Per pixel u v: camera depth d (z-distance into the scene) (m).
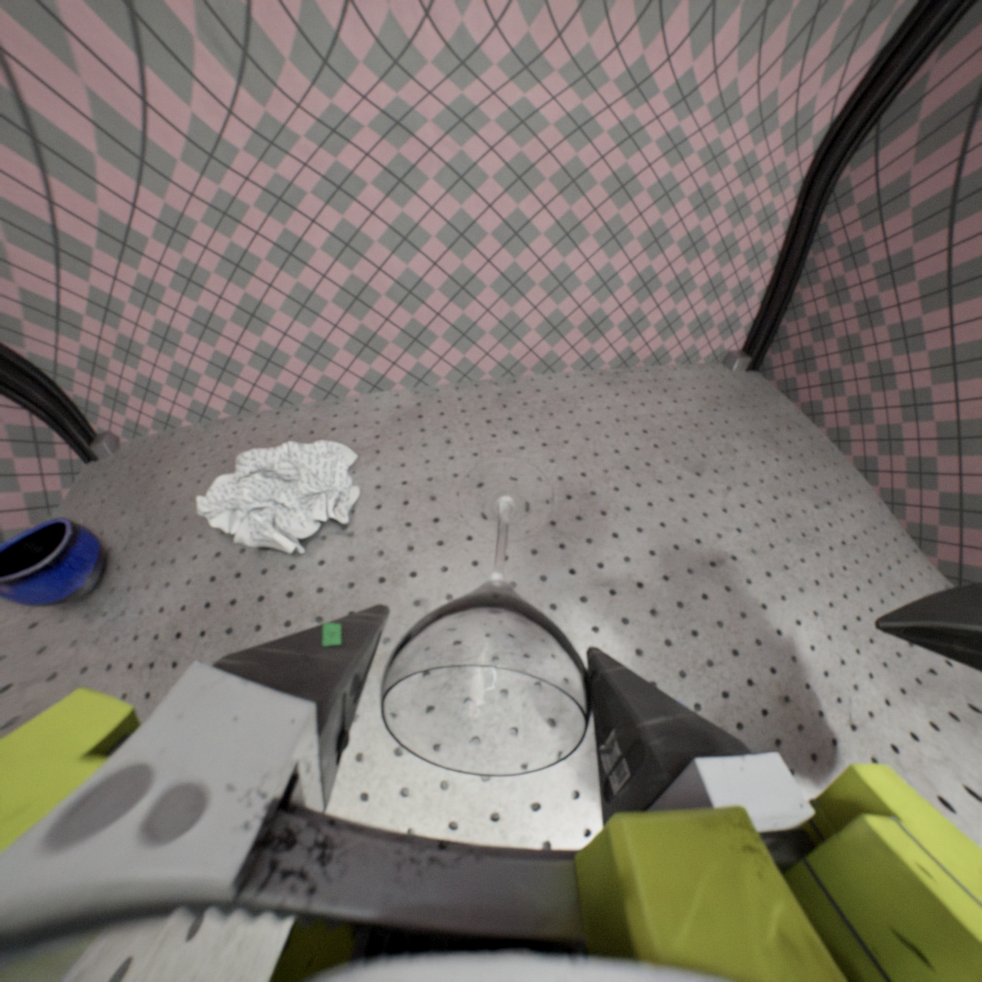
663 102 0.265
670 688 0.240
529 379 0.494
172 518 0.319
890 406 0.340
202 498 0.324
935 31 0.258
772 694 0.232
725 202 0.362
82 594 0.239
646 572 0.304
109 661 0.215
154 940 0.136
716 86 0.256
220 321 0.341
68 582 0.224
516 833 0.179
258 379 0.405
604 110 0.271
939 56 0.261
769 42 0.242
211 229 0.269
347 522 0.328
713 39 0.232
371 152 0.268
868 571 0.302
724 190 0.349
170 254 0.268
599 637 0.266
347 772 0.198
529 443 0.407
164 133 0.203
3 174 0.207
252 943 0.134
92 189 0.214
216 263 0.296
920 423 0.304
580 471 0.382
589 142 0.297
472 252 0.365
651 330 0.489
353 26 0.190
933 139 0.259
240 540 0.290
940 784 0.182
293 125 0.226
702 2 0.218
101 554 0.261
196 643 0.241
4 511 0.268
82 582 0.234
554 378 0.499
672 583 0.298
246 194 0.258
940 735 0.199
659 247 0.399
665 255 0.409
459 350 0.450
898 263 0.287
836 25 0.249
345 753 0.205
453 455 0.391
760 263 0.434
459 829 0.180
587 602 0.285
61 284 0.247
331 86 0.211
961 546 0.277
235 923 0.137
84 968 0.134
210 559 0.293
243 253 0.300
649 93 0.258
